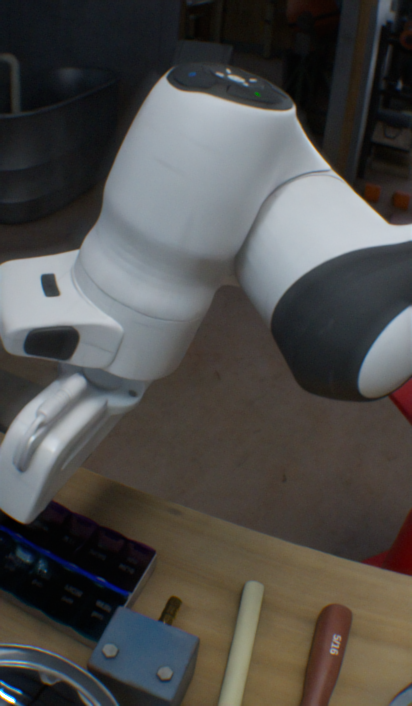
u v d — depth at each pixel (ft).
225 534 1.880
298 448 6.275
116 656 1.253
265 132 0.950
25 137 9.166
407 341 0.968
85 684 1.008
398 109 16.998
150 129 0.967
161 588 1.689
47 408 1.046
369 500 5.714
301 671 1.476
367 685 1.432
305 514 5.541
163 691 1.191
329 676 1.388
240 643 1.489
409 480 5.953
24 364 7.018
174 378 7.066
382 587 1.722
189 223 0.994
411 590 1.710
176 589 1.691
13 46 12.630
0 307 1.076
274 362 7.466
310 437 6.423
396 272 0.937
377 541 5.288
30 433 1.019
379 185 13.009
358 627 1.600
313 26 14.148
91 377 1.288
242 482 5.836
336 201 1.084
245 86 0.965
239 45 25.835
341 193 1.113
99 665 1.231
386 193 12.645
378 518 5.523
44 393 1.154
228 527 1.905
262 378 7.194
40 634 1.506
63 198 10.512
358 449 6.308
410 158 13.445
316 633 1.527
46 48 12.383
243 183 0.983
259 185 1.013
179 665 1.253
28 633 1.502
